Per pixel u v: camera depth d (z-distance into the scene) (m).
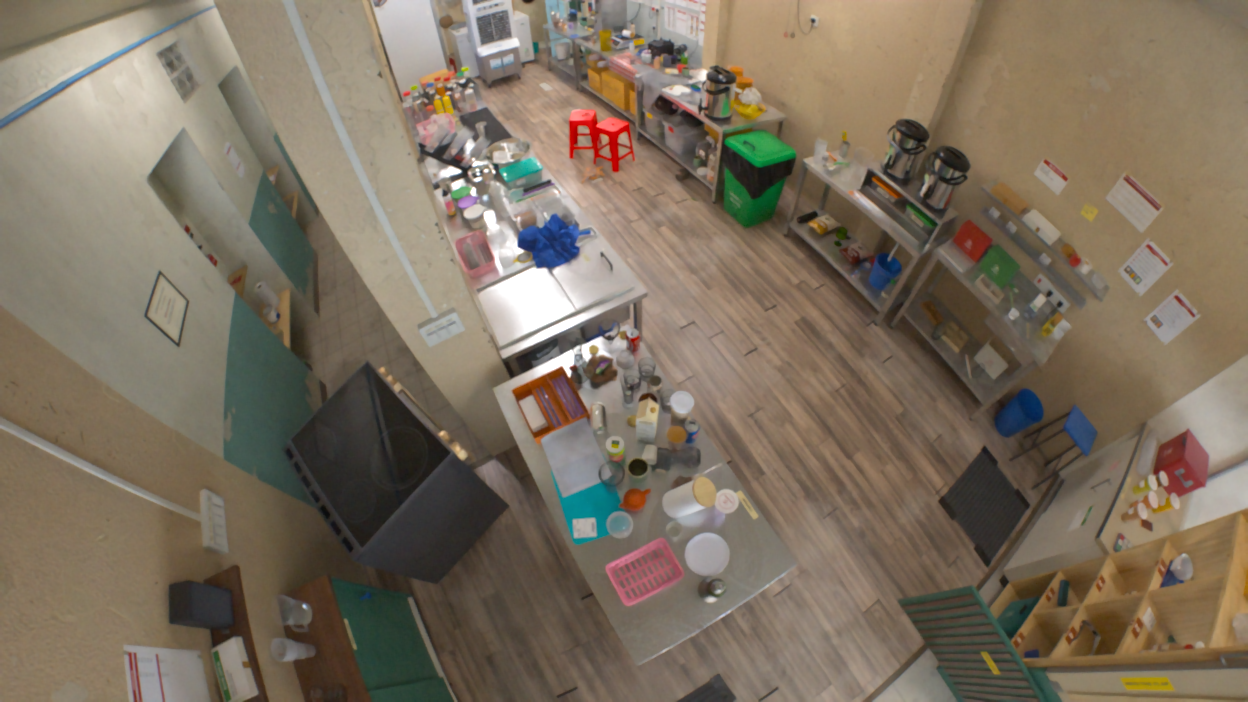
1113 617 0.988
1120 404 1.761
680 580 1.478
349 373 3.007
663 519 1.607
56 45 0.602
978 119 2.032
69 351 0.698
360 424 1.798
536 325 2.191
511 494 2.521
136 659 0.558
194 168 1.831
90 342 0.800
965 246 2.391
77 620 0.448
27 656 0.292
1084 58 1.222
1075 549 1.443
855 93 2.811
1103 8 0.987
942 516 2.312
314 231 4.046
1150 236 1.303
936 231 2.430
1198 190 0.967
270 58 0.660
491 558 2.306
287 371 2.386
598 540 1.567
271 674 1.037
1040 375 2.345
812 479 2.520
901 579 2.131
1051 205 1.837
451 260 1.449
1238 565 0.540
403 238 1.275
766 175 3.237
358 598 1.589
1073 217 1.727
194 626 0.801
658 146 4.522
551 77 5.833
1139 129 1.136
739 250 3.588
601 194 4.038
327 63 0.757
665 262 3.515
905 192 2.520
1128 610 0.919
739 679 1.914
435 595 2.171
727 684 1.903
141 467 0.903
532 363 2.625
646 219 3.815
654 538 1.568
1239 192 0.779
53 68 0.609
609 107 5.116
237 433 1.592
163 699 0.566
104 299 0.901
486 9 4.736
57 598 0.423
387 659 1.502
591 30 4.931
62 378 0.652
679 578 1.429
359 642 1.389
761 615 2.103
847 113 2.991
